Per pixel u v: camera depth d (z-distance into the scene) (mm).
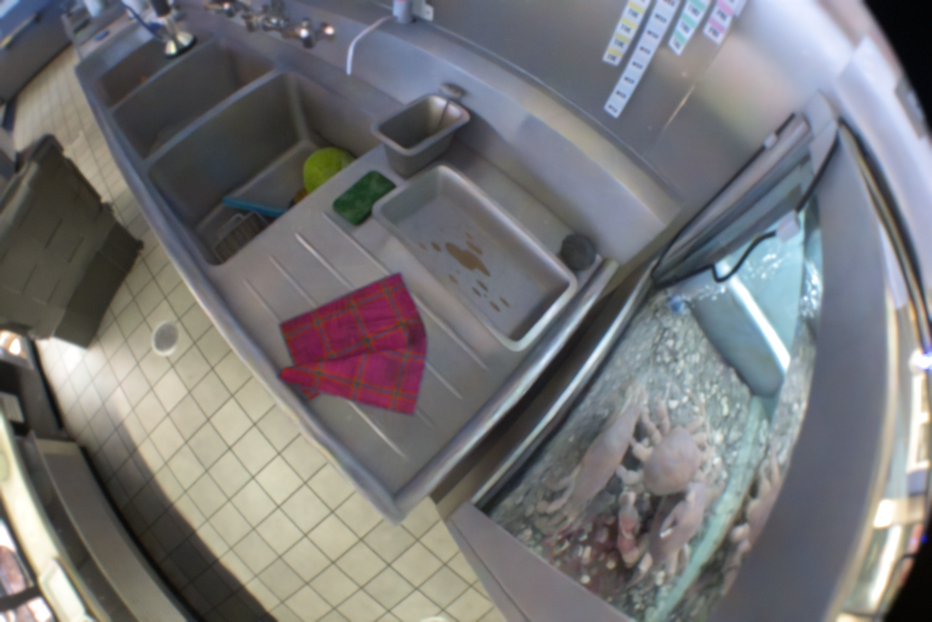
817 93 127
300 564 1241
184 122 992
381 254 632
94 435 1354
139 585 932
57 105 2234
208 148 819
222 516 1287
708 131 330
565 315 587
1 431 661
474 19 490
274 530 1281
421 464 534
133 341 1497
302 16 698
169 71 856
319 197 667
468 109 623
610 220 556
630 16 276
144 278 1593
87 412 1385
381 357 566
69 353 1470
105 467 1312
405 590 1216
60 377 1429
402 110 611
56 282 1037
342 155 877
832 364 72
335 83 774
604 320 589
